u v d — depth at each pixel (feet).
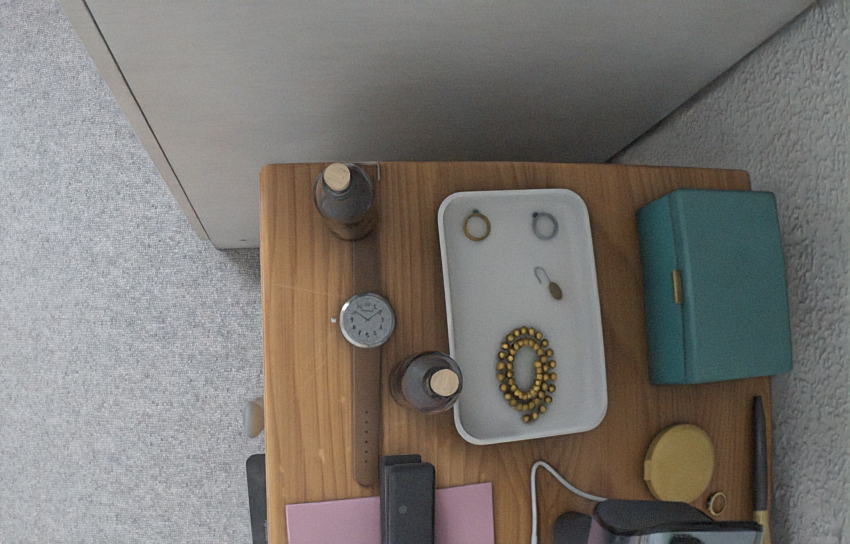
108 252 4.442
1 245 4.455
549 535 1.524
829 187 1.399
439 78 1.941
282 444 1.565
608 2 1.449
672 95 1.969
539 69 1.852
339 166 1.314
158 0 1.477
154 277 4.415
